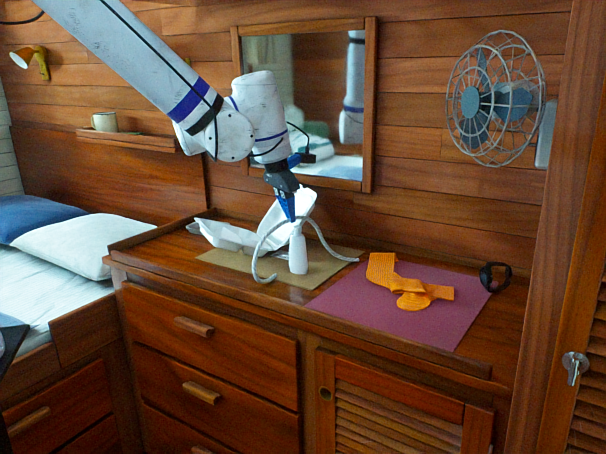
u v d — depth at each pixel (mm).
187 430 1474
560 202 588
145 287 1385
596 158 535
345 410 1087
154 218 2013
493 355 928
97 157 2101
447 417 928
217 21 1550
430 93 1247
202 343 1295
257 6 1452
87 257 1605
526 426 705
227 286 1167
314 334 1084
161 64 830
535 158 666
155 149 1669
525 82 660
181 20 1631
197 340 1303
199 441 1455
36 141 2339
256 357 1189
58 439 1407
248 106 1053
